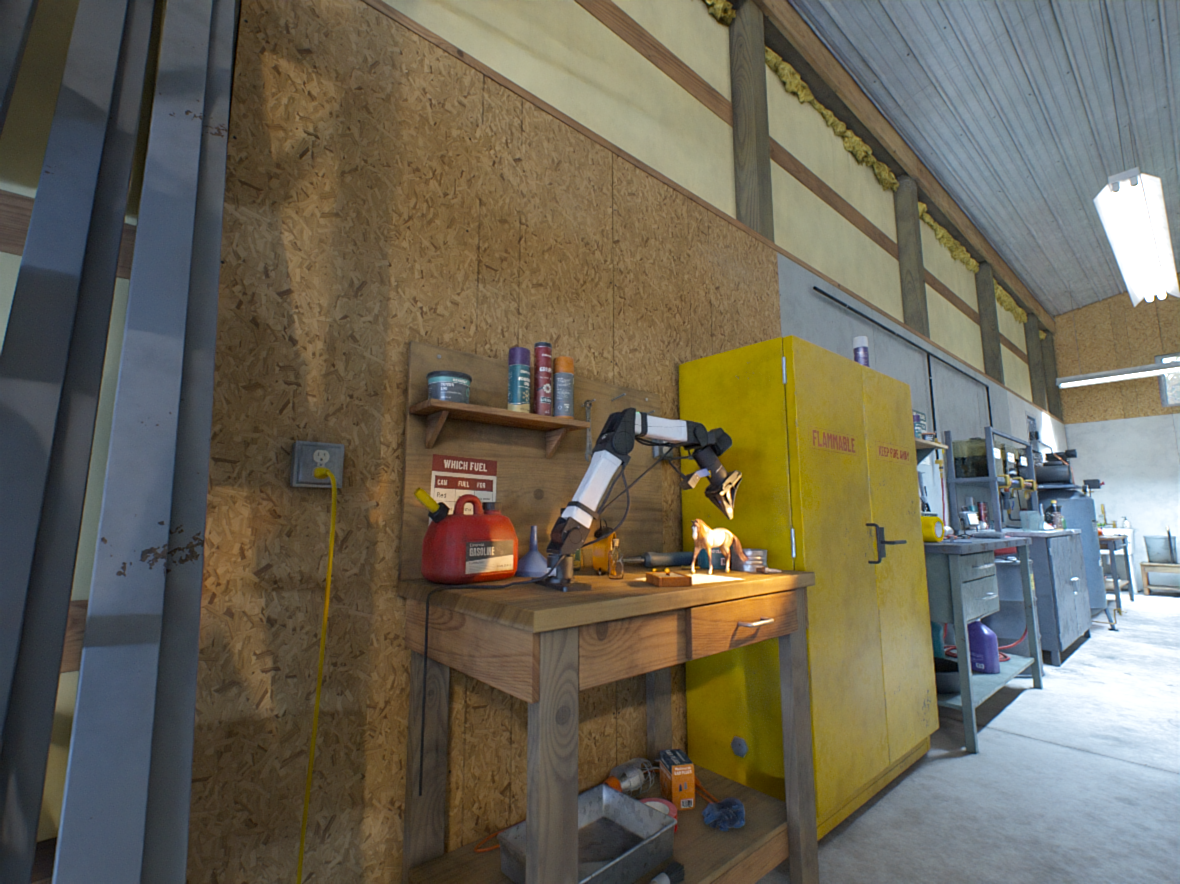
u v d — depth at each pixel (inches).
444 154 63.26
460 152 64.74
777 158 130.89
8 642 26.52
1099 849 66.19
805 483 70.22
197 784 42.58
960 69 154.26
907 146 176.73
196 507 29.23
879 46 144.64
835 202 151.05
